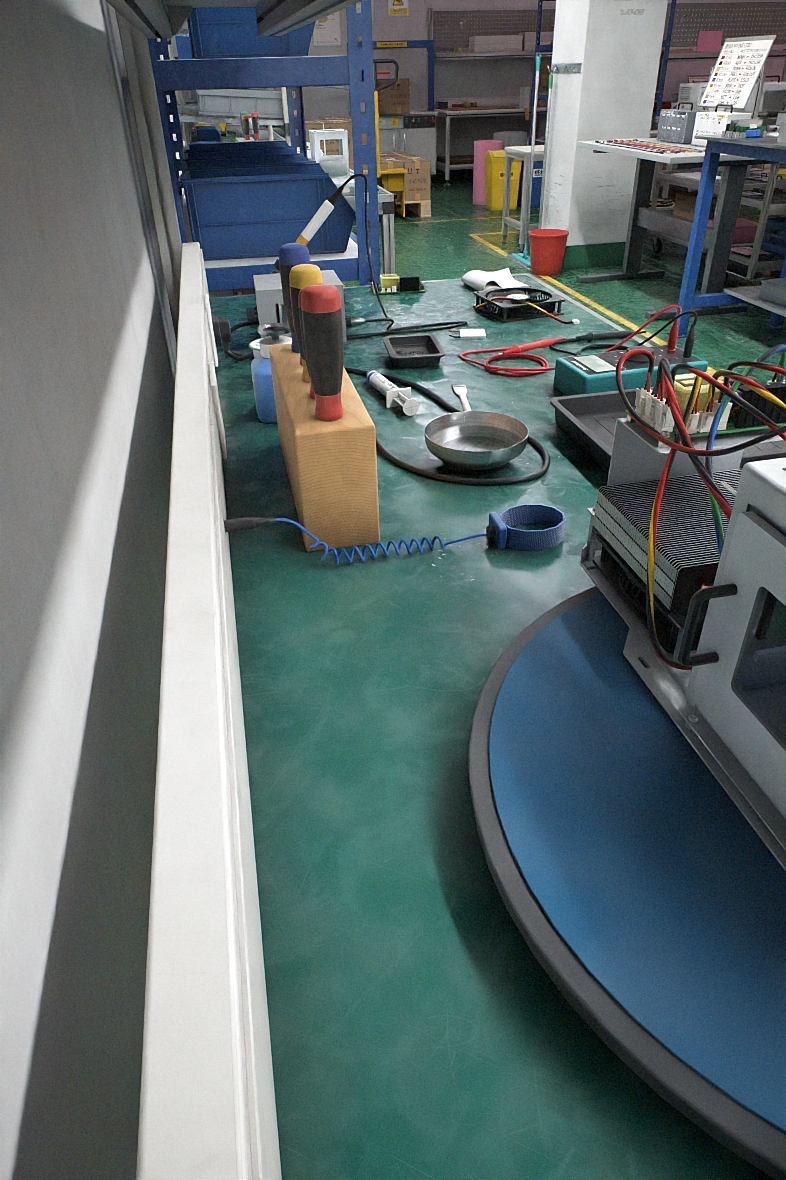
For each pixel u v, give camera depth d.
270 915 0.393
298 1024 0.348
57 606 0.449
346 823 0.440
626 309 4.349
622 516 0.527
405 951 0.375
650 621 0.468
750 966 0.331
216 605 0.450
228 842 0.311
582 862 0.376
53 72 0.692
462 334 1.226
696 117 4.051
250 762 0.480
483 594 0.627
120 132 1.206
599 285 4.834
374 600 0.624
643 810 0.402
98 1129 0.385
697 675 0.431
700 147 4.034
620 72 4.645
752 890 0.362
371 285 1.536
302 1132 0.312
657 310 4.186
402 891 0.403
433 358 1.097
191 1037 0.248
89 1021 0.396
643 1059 0.303
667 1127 0.311
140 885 0.563
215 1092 0.234
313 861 0.419
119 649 0.611
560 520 0.702
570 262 5.207
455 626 0.592
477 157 7.571
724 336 3.881
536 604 0.614
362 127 1.444
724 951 0.337
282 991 0.360
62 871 0.387
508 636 0.580
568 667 0.498
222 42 1.410
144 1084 0.237
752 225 4.916
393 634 0.586
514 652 0.515
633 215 4.741
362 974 0.366
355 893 0.402
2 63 0.507
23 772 0.352
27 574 0.401
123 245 1.029
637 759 0.431
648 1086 0.323
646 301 4.484
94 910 0.434
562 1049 0.336
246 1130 0.229
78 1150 0.352
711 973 0.329
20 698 0.362
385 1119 0.315
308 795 0.457
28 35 0.605
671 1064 0.301
